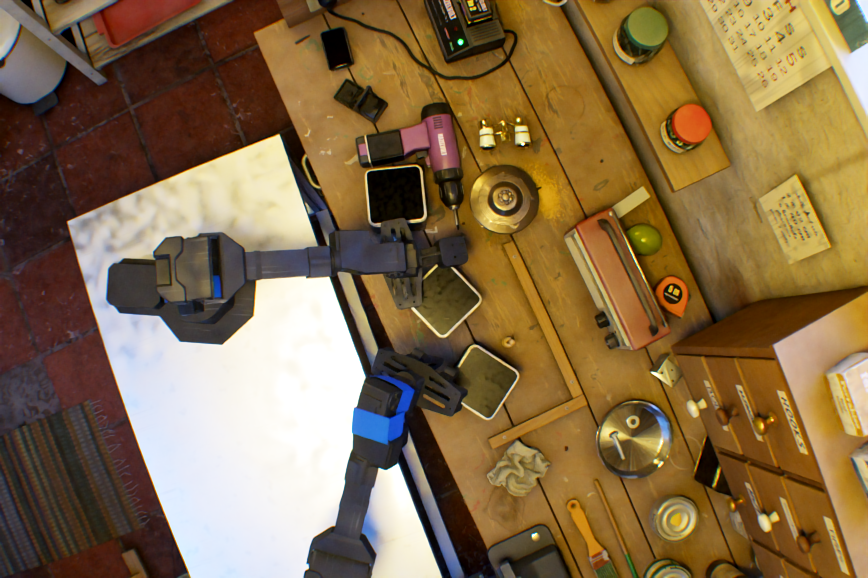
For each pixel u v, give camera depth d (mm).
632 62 1222
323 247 1296
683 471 1626
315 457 1628
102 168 2544
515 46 1674
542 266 1649
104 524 2475
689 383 1349
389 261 1328
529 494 1623
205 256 1219
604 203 1657
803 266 1164
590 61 1704
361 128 1663
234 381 1636
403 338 1639
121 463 2489
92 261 1648
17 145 2548
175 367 1637
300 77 1669
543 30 1677
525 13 1679
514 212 1578
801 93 958
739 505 1334
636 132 1637
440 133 1605
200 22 2573
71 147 2548
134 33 2435
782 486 1079
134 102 2557
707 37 1139
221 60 2567
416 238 1651
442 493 2493
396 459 1216
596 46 1623
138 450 2493
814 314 1000
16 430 2492
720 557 1616
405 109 1665
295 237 1653
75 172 2543
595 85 1671
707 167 1237
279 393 1635
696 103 1243
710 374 1228
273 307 1645
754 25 966
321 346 1641
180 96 2559
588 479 1625
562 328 1642
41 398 2502
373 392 1190
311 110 1665
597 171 1660
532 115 1666
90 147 2548
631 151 1663
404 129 1613
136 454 2493
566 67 1673
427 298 1510
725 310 1579
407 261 1386
